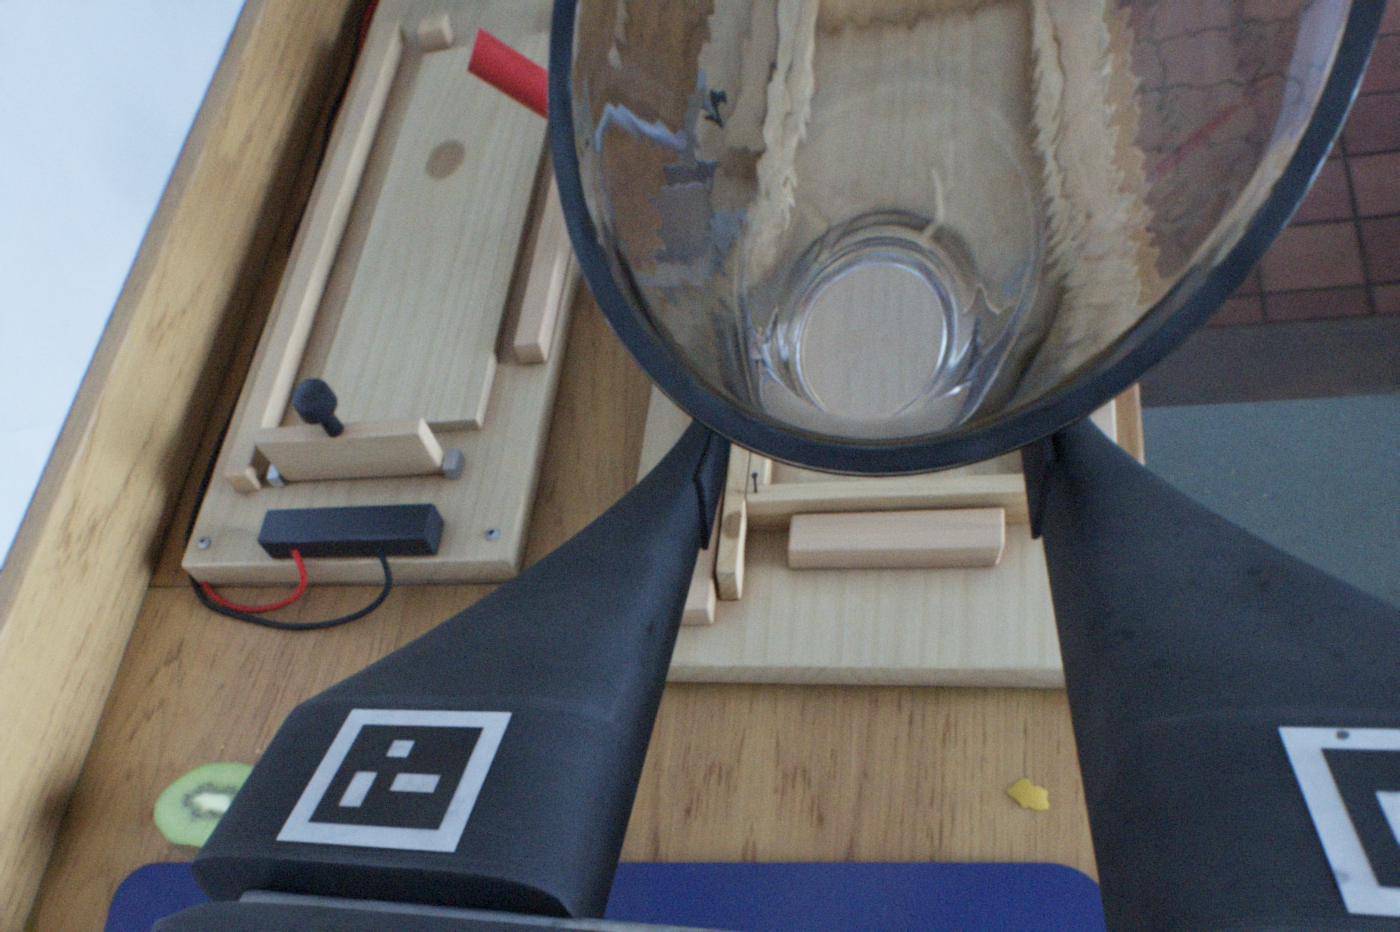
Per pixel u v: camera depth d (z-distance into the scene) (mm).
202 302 541
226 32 575
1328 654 74
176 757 465
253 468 488
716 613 401
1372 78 1555
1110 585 87
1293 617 78
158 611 505
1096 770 81
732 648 392
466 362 482
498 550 442
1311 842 62
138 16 506
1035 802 356
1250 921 59
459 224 525
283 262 593
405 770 83
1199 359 1437
